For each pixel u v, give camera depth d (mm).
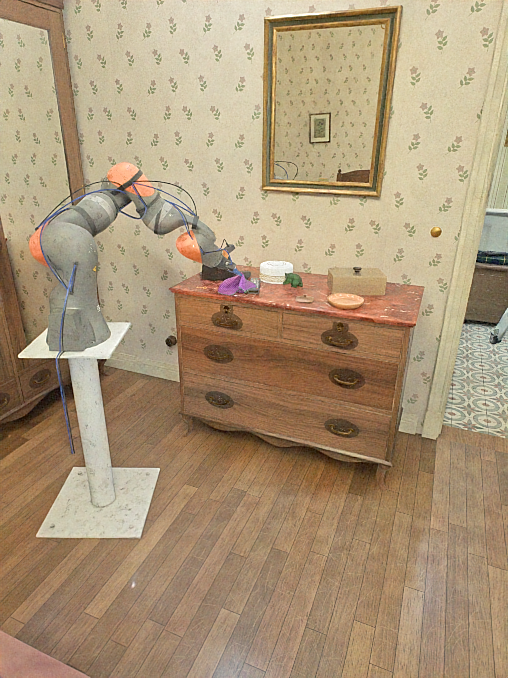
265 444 2559
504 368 3435
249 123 2396
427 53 1997
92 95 2682
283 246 2569
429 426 2596
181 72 2435
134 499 2146
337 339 2042
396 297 2164
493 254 4076
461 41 1937
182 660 1501
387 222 2312
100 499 2083
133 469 2338
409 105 2093
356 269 2210
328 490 2230
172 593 1720
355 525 2030
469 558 1876
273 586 1751
